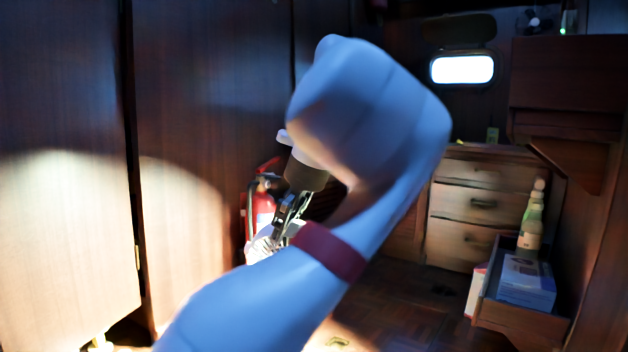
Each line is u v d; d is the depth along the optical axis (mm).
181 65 908
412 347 1001
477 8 1399
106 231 861
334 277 209
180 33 877
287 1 1150
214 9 933
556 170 791
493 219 1336
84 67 705
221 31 974
